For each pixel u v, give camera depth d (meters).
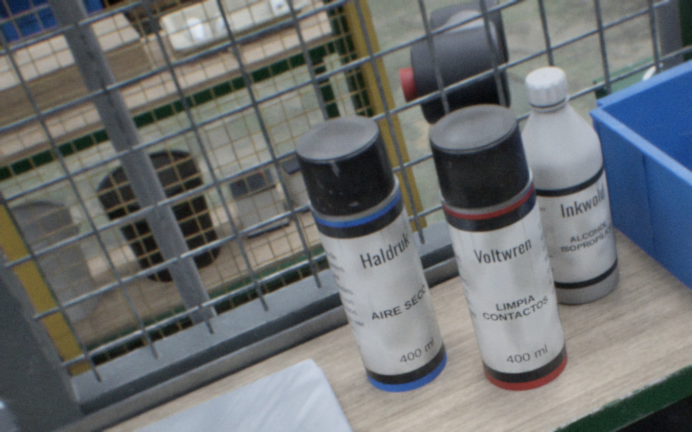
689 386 0.905
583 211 0.925
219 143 4.368
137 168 0.908
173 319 0.994
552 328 0.895
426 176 3.888
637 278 0.995
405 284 0.888
